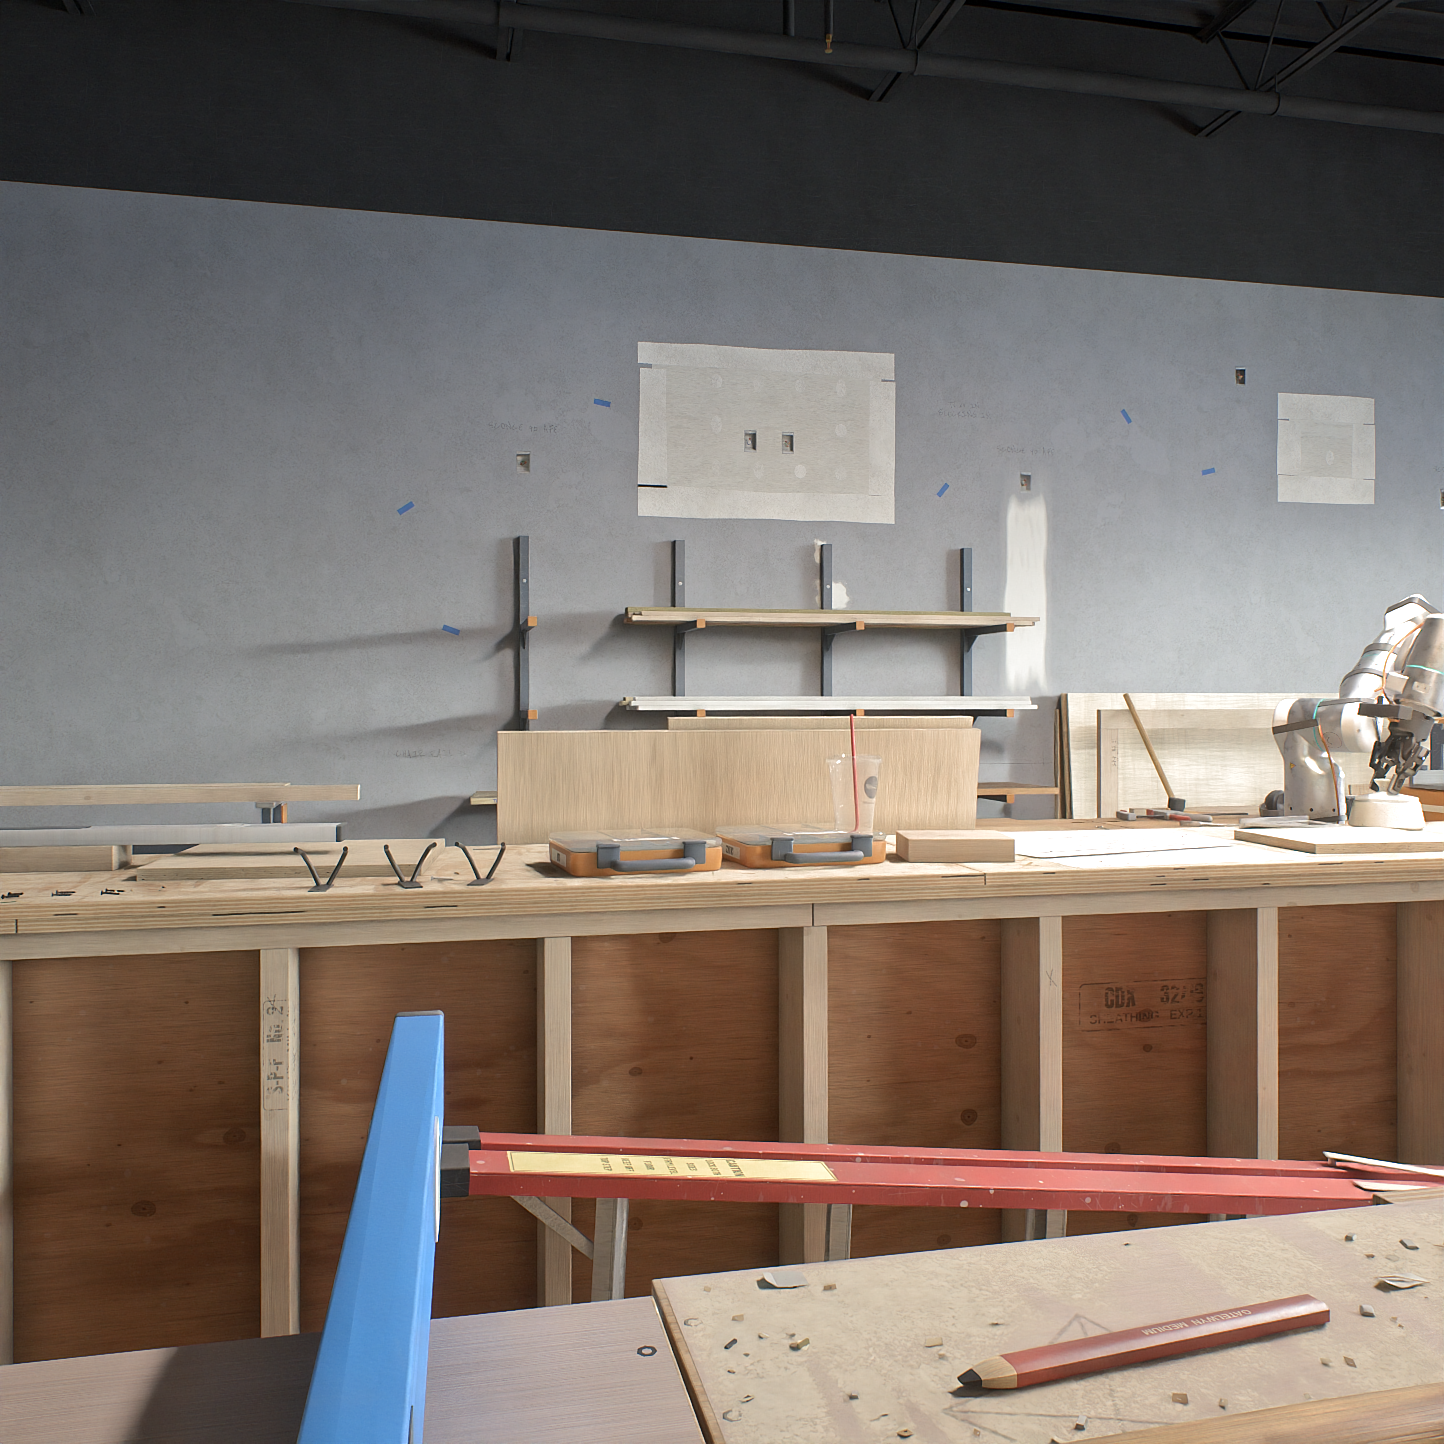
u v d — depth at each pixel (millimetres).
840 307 6056
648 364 5853
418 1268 386
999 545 6240
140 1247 1822
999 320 6237
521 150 5722
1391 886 2117
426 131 5630
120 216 5354
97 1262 1809
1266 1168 1941
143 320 5375
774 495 5987
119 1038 1815
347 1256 394
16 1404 418
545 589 5752
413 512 5623
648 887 1810
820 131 6031
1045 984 1981
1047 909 1980
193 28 5416
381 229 5589
